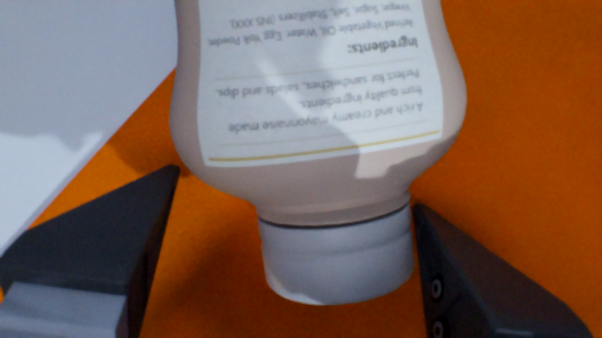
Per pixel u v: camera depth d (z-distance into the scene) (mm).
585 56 194
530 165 195
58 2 162
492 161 192
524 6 187
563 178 199
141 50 169
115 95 169
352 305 189
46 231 99
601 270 207
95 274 90
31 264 89
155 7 168
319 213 134
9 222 168
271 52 120
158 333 177
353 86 121
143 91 170
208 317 180
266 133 122
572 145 197
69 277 88
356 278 132
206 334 180
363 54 121
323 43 120
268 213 142
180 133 133
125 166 169
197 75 126
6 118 164
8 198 167
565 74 193
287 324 185
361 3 121
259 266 181
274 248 141
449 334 120
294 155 124
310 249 132
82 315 86
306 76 120
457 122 140
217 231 177
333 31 120
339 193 132
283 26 119
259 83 120
